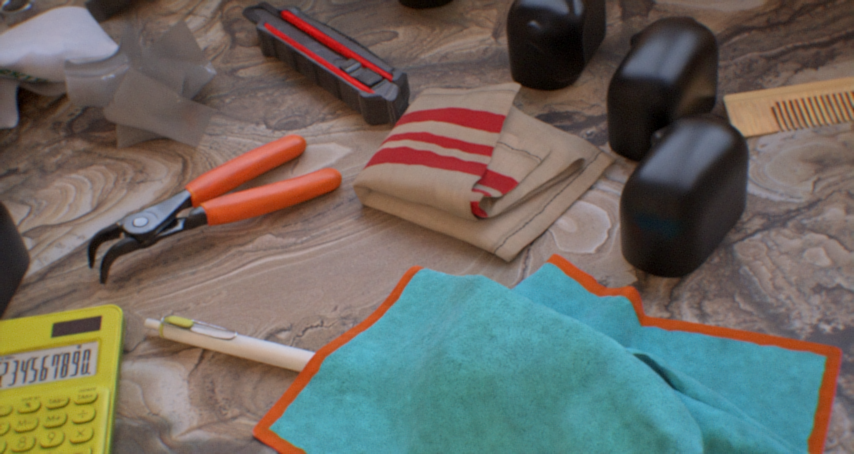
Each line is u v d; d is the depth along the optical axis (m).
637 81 0.657
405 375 0.566
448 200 0.645
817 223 0.629
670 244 0.597
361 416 0.574
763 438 0.505
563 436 0.521
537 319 0.540
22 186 0.742
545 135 0.686
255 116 0.762
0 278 0.656
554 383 0.526
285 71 0.794
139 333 0.637
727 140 0.607
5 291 0.661
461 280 0.582
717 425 0.499
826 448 0.530
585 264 0.630
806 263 0.610
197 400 0.599
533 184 0.661
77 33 0.802
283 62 0.801
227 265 0.666
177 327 0.619
